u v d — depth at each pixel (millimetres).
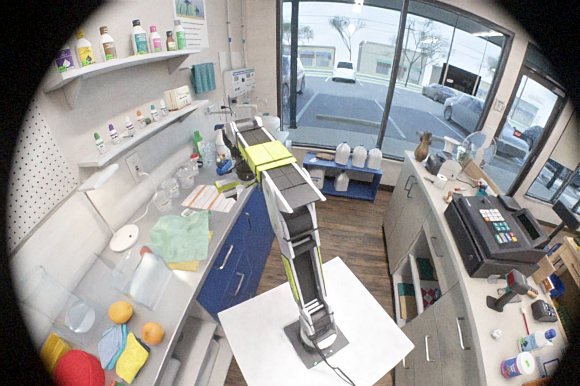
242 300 1169
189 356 752
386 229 1888
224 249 865
